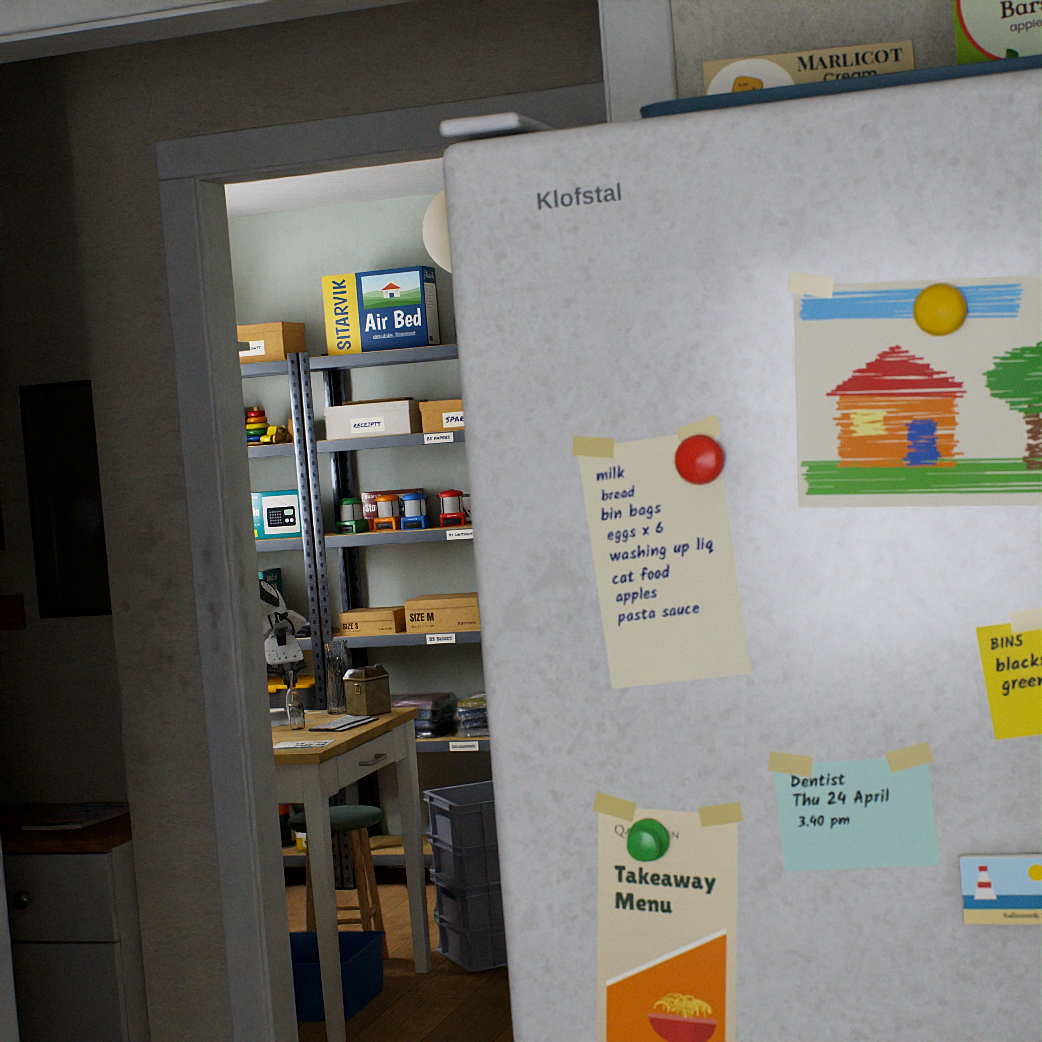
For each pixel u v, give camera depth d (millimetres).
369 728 5204
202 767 3512
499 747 1403
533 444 1379
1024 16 1562
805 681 1332
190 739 3515
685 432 1345
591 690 1379
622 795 1377
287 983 3572
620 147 1345
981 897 1295
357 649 6848
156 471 3498
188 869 3535
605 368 1359
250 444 6747
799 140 1308
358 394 6810
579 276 1360
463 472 6714
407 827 5506
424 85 3297
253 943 3490
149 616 3523
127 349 3499
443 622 6486
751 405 1330
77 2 2134
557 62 3225
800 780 1338
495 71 3258
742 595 1341
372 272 6517
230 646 3463
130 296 3489
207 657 3478
